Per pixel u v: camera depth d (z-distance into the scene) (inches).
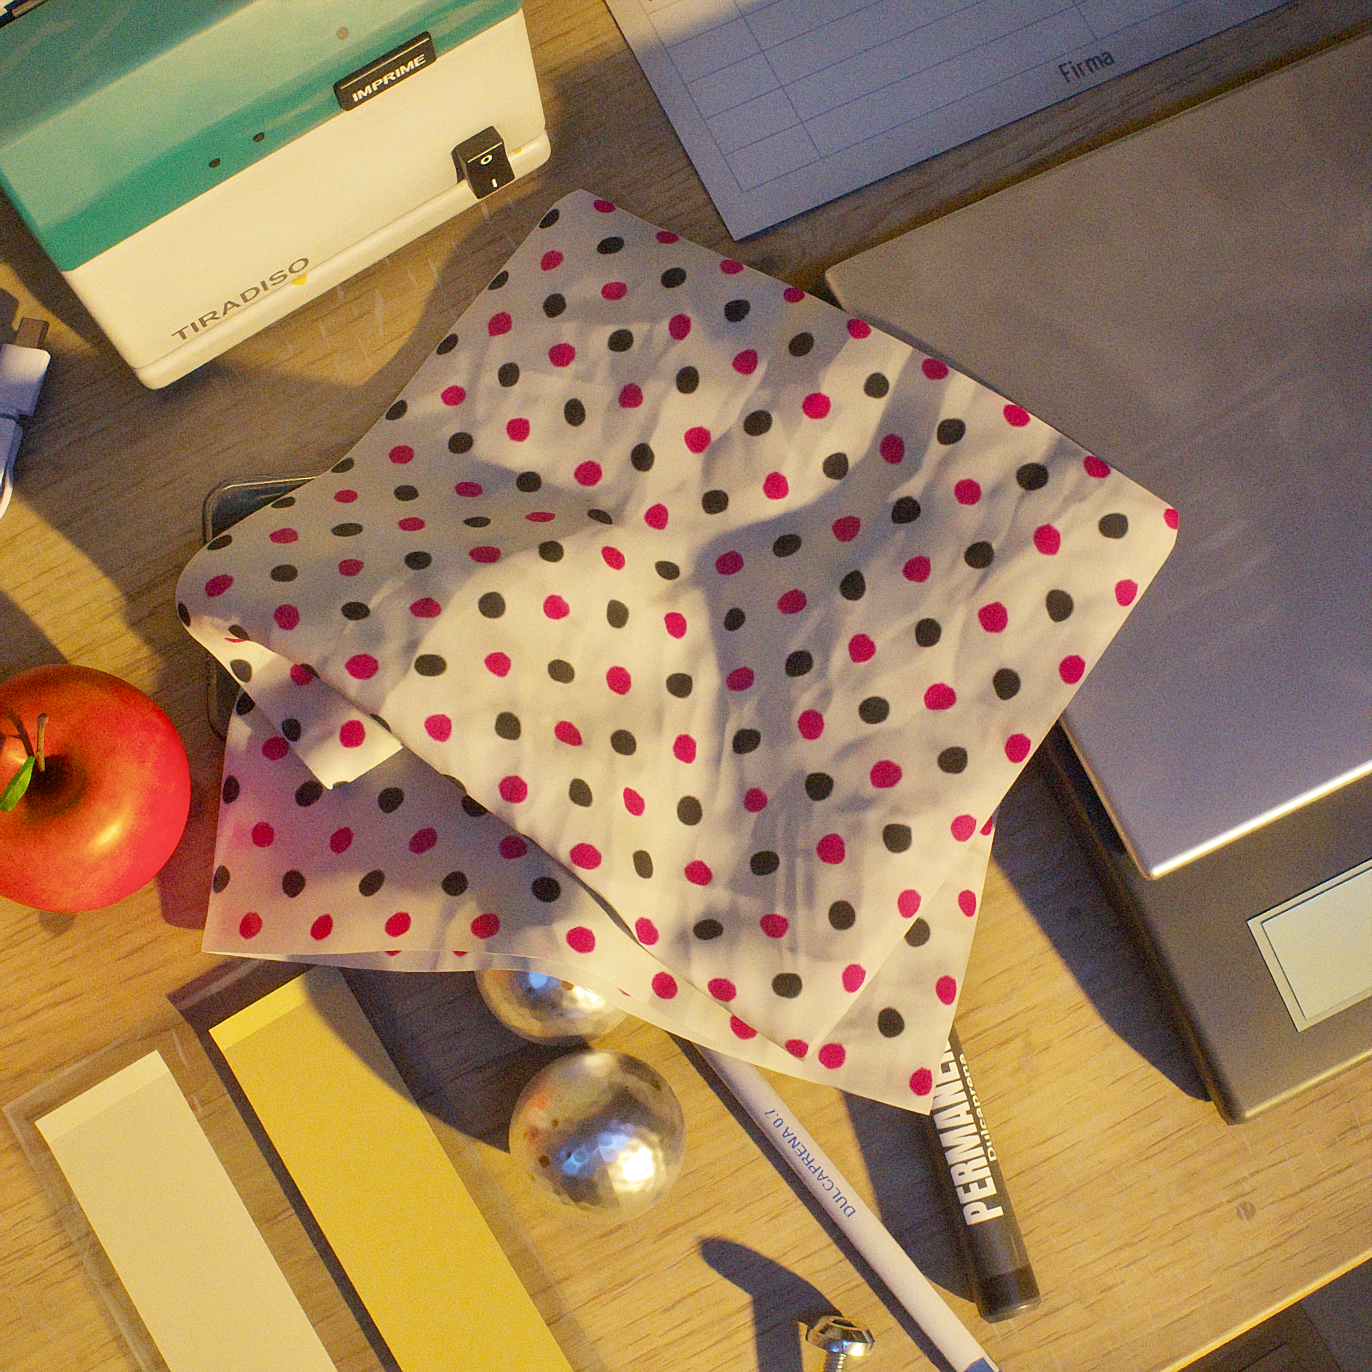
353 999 22.04
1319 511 21.52
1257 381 21.86
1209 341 21.98
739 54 24.60
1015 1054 21.89
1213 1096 21.29
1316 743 20.96
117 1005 22.25
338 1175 21.62
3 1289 21.59
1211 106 22.61
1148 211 22.34
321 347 23.92
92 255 20.47
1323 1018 21.06
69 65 19.05
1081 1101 21.76
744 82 24.51
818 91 24.46
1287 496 21.57
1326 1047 21.06
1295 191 22.35
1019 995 22.03
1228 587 21.36
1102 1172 21.59
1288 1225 21.41
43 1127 21.76
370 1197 21.56
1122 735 21.04
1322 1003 21.05
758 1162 21.71
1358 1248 21.33
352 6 19.72
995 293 22.16
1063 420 21.82
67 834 20.51
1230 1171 21.55
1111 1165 21.60
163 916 22.46
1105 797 20.94
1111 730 21.05
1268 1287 21.27
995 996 22.04
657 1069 21.95
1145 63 24.46
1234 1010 21.02
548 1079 20.63
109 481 23.62
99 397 23.85
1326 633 21.22
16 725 20.74
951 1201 21.09
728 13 24.73
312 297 23.67
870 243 24.03
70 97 19.05
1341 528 21.47
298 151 20.96
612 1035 22.05
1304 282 22.11
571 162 24.37
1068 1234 21.45
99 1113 21.83
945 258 22.27
